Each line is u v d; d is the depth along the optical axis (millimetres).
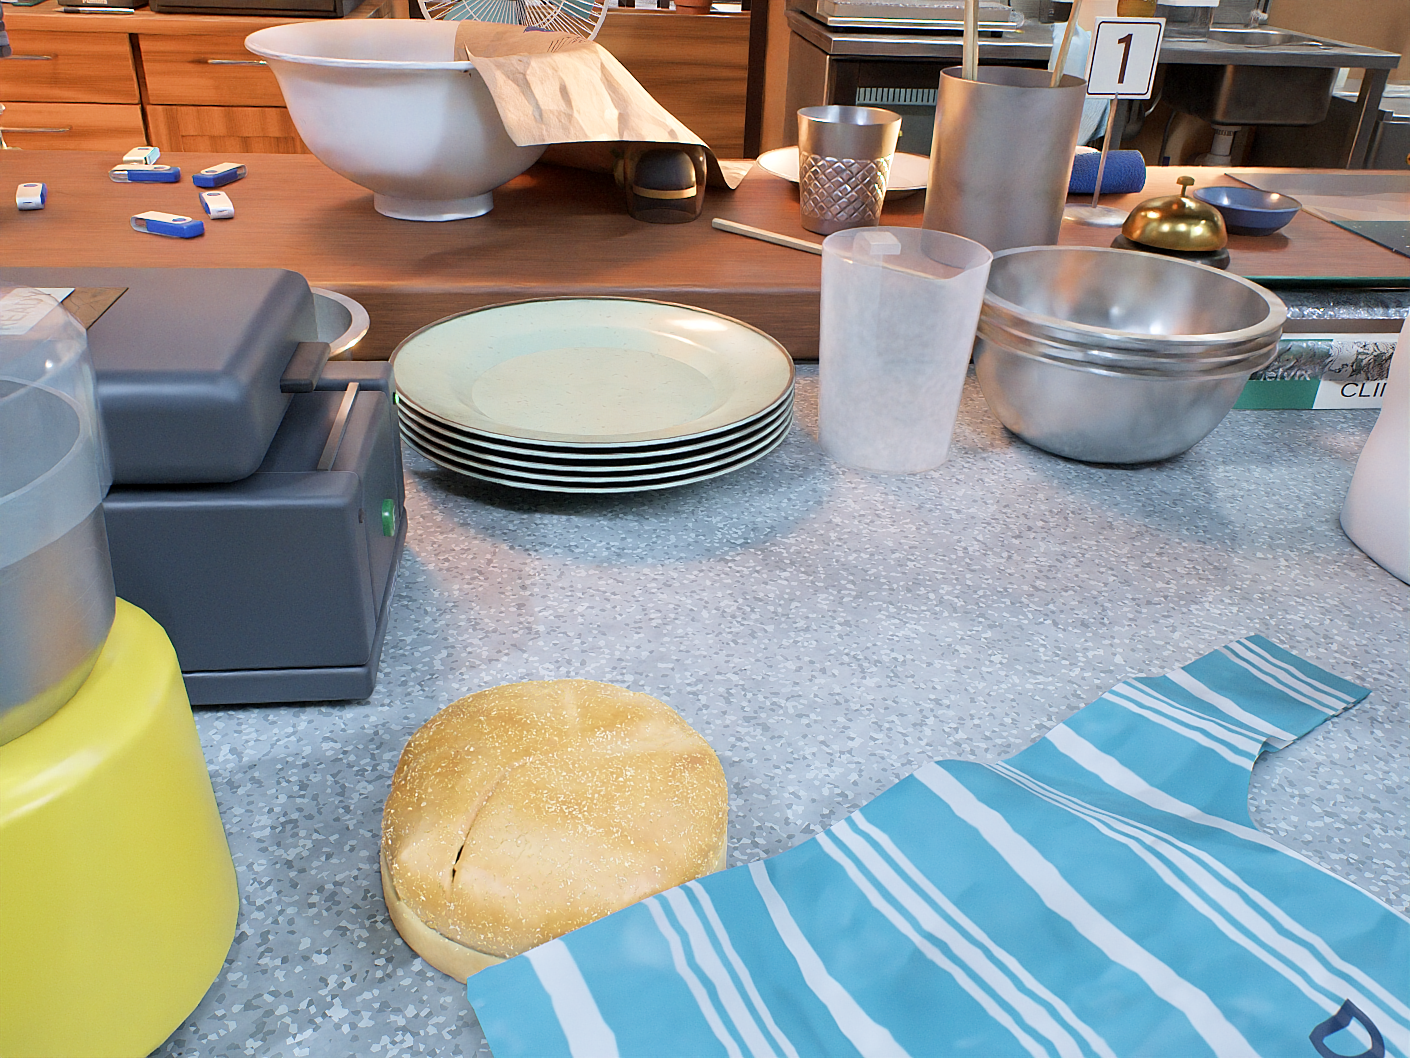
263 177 1010
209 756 442
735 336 736
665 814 357
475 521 609
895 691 495
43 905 277
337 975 358
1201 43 2560
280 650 448
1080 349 631
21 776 269
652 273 811
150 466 408
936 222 851
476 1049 337
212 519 420
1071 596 567
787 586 565
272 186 983
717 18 2859
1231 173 1171
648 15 2838
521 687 409
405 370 663
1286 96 2641
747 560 585
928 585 571
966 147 812
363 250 832
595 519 616
